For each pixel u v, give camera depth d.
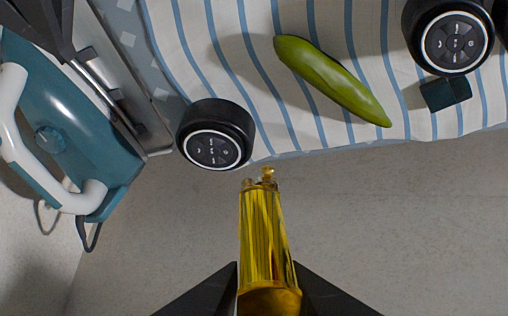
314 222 0.533
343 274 0.467
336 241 0.502
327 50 0.392
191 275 0.540
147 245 0.604
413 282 0.427
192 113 0.416
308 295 0.096
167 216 0.632
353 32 0.372
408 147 0.560
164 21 0.385
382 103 0.436
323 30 0.375
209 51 0.411
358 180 0.554
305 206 0.555
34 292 0.518
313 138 0.491
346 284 0.457
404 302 0.415
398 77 0.404
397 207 0.502
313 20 0.369
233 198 0.610
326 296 0.095
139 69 0.438
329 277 0.471
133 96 0.497
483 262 0.406
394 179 0.533
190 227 0.600
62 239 0.601
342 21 0.365
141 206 0.668
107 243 0.636
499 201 0.447
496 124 0.432
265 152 0.519
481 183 0.475
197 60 0.421
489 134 0.520
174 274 0.550
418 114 0.440
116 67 0.463
